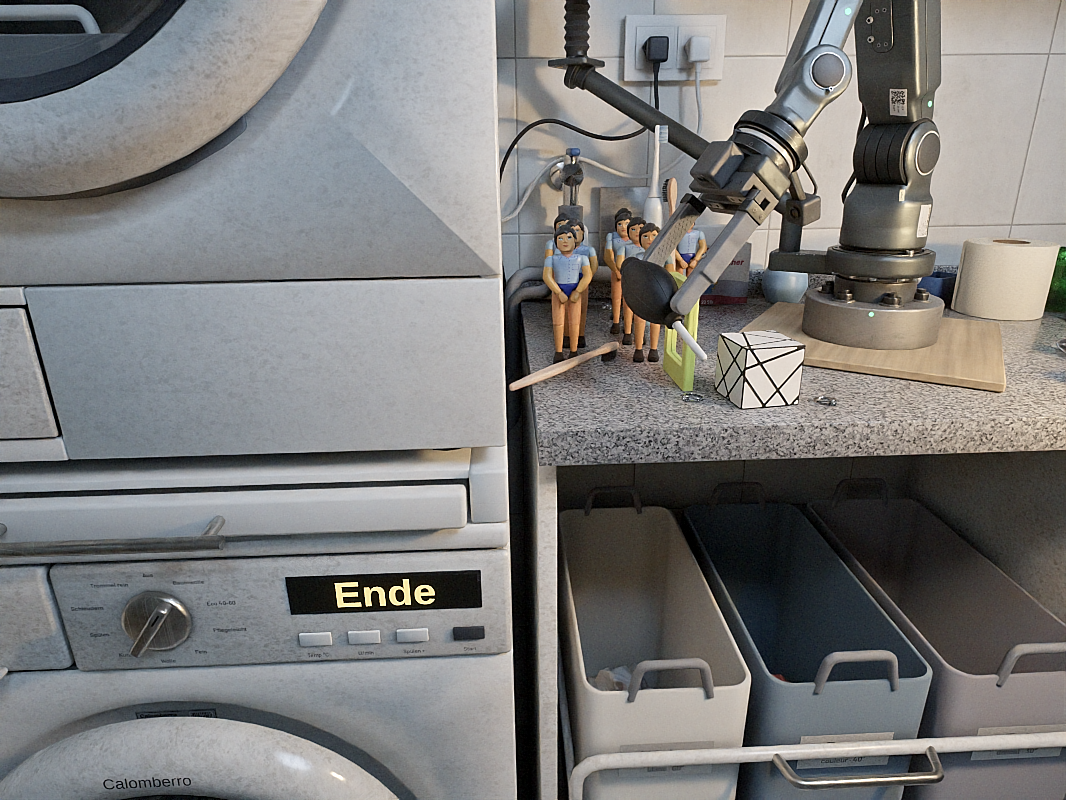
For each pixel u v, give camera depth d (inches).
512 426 45.47
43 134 15.34
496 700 23.75
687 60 38.95
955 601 41.90
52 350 18.96
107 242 17.98
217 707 23.76
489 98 17.22
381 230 18.19
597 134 40.70
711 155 23.48
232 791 22.16
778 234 43.21
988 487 40.82
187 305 18.71
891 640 34.06
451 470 20.86
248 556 21.55
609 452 23.10
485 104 17.26
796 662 45.40
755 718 32.43
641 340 30.21
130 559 21.14
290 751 22.93
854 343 30.16
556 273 28.85
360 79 16.94
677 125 34.47
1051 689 30.98
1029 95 41.07
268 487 21.82
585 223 42.43
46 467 21.37
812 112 23.41
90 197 17.80
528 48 38.96
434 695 23.56
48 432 19.64
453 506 20.48
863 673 36.82
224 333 19.02
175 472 20.92
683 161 41.45
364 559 21.48
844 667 38.90
